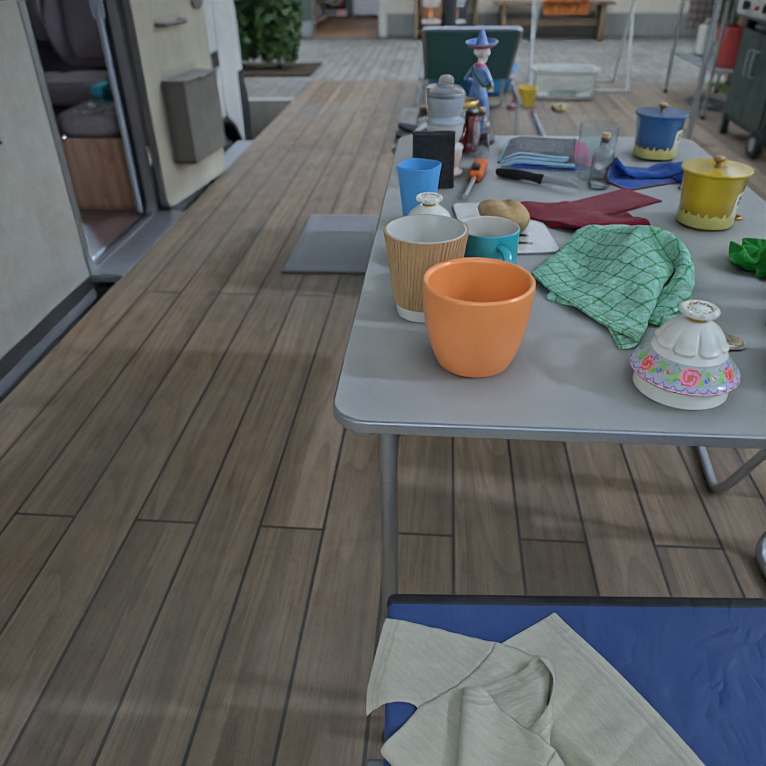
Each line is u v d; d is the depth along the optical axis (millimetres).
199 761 1094
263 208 3354
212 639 1287
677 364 682
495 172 1372
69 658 1255
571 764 642
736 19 8207
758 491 1611
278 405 1933
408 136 1664
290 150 4275
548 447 1760
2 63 2122
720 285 938
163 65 3135
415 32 8733
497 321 689
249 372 2082
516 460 1718
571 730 678
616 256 920
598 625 784
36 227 2338
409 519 1548
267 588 1388
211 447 1776
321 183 3686
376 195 3503
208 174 3686
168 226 3159
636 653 753
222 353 2180
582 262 974
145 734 1133
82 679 1219
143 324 2352
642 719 686
